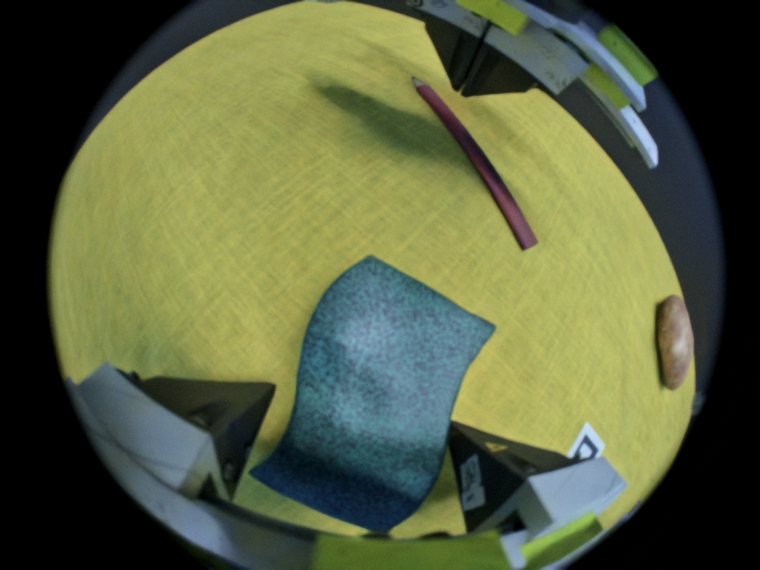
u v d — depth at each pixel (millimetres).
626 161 212
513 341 135
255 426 80
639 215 216
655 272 195
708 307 146
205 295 113
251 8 202
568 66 59
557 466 56
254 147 141
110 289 97
